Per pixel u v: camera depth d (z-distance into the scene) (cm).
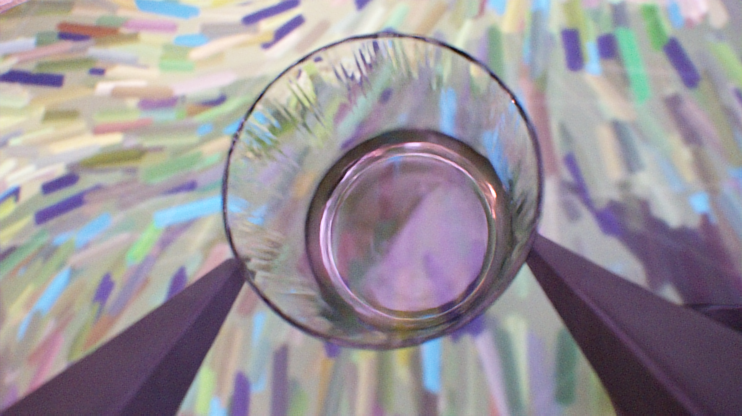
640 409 8.2
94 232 26.8
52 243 27.0
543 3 25.4
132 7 29.4
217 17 28.3
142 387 8.8
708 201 22.2
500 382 22.0
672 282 21.7
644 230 22.4
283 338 24.0
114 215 26.8
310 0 27.6
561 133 23.9
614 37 24.4
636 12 24.5
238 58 27.6
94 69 29.0
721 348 7.9
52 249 27.0
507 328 22.4
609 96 23.8
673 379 7.4
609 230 22.6
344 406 22.9
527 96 24.5
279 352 23.9
